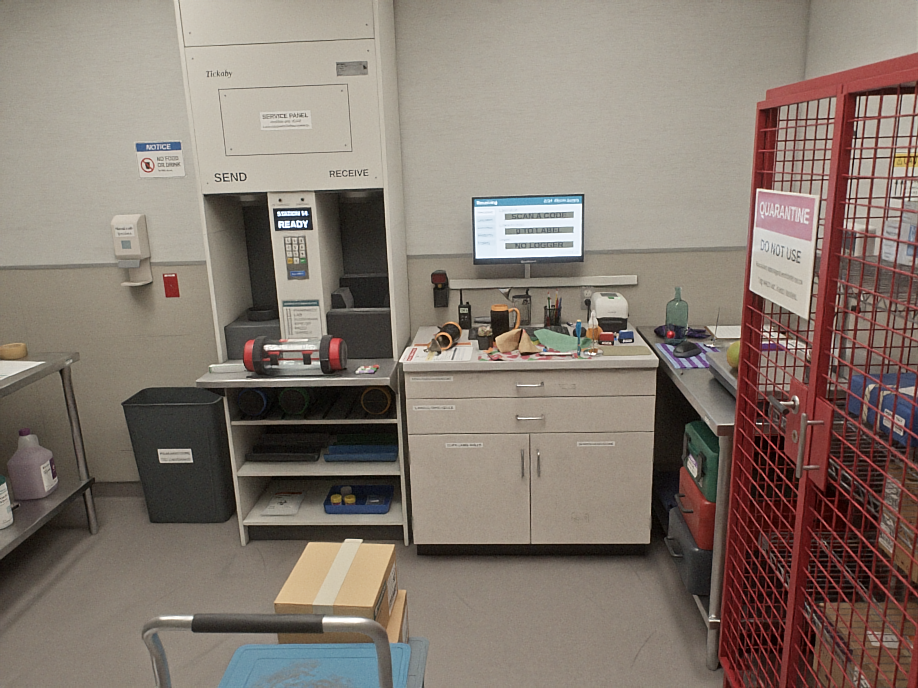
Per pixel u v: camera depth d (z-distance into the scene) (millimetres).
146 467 3322
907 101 2242
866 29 2481
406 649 1586
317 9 2593
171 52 3104
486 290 3296
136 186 3263
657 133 3079
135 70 3132
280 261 2849
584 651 2428
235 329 2978
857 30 2542
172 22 3072
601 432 2782
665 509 2932
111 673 2401
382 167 2722
